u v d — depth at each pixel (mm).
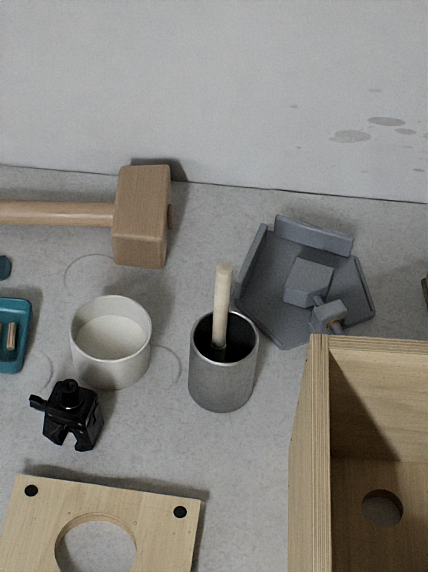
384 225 1327
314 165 1320
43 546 1049
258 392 1183
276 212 1330
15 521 1063
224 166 1332
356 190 1347
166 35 1191
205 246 1294
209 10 1162
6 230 1293
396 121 1260
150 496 1086
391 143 1285
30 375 1180
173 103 1263
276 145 1300
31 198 1323
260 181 1347
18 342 1200
